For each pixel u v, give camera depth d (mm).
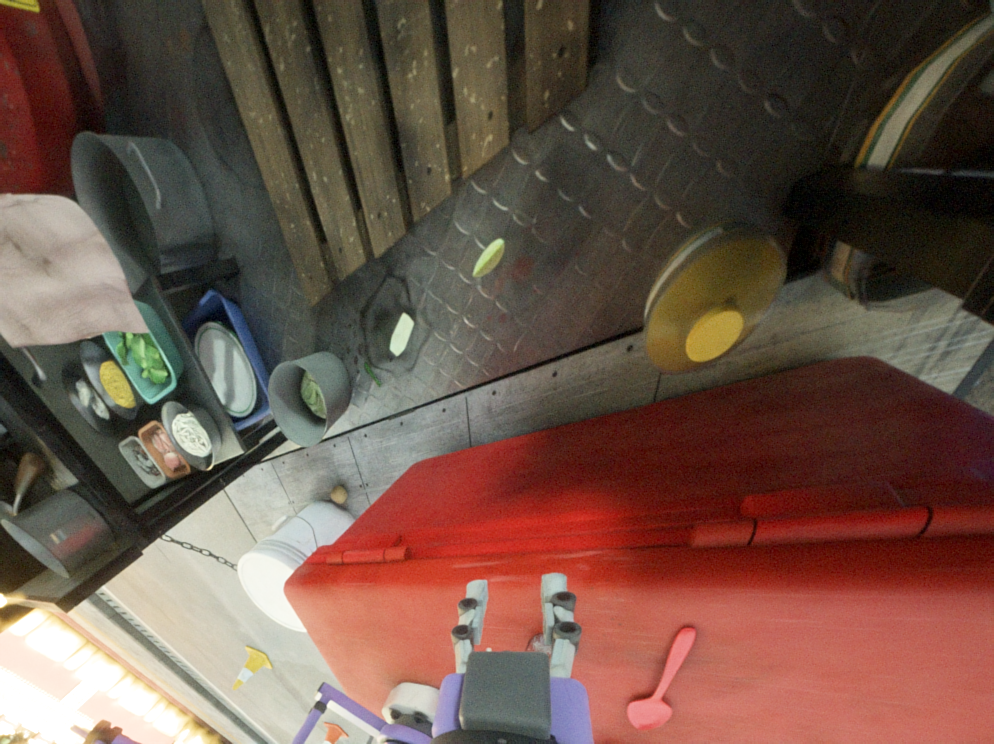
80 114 565
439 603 385
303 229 574
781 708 285
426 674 514
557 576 199
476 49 388
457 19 381
